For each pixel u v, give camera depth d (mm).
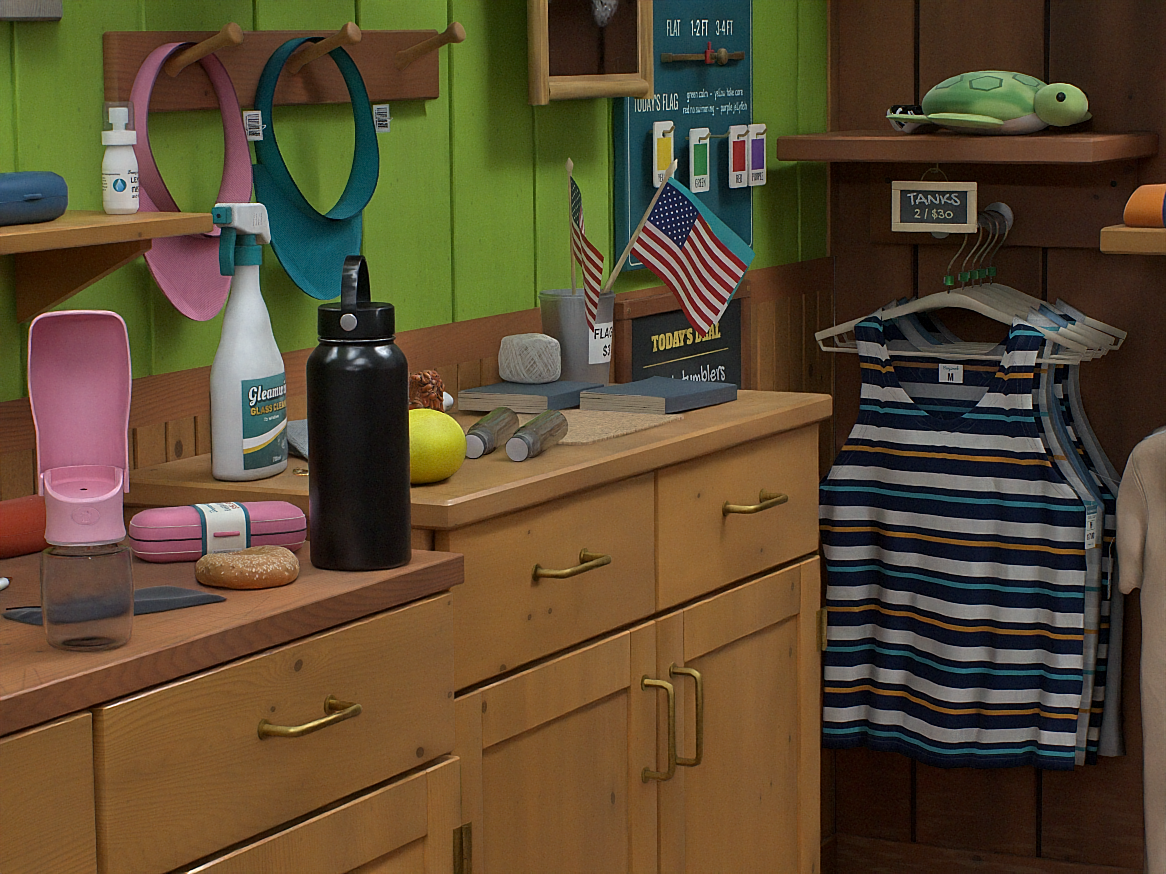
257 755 2455
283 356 3248
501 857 2940
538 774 2999
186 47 3015
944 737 4337
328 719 2482
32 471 2874
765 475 3438
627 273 3966
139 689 2304
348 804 2587
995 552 4278
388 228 3426
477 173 3600
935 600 4328
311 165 3277
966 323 4494
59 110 2882
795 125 4424
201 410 3117
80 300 2926
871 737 4401
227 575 2560
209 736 2392
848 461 4360
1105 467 4373
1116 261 4375
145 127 2929
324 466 2643
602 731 3119
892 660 4371
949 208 4182
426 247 3503
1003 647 4281
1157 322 4358
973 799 4582
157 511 2712
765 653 3478
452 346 3569
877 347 4311
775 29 4343
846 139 4226
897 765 4634
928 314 4473
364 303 2671
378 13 3383
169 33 2999
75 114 2904
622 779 3166
